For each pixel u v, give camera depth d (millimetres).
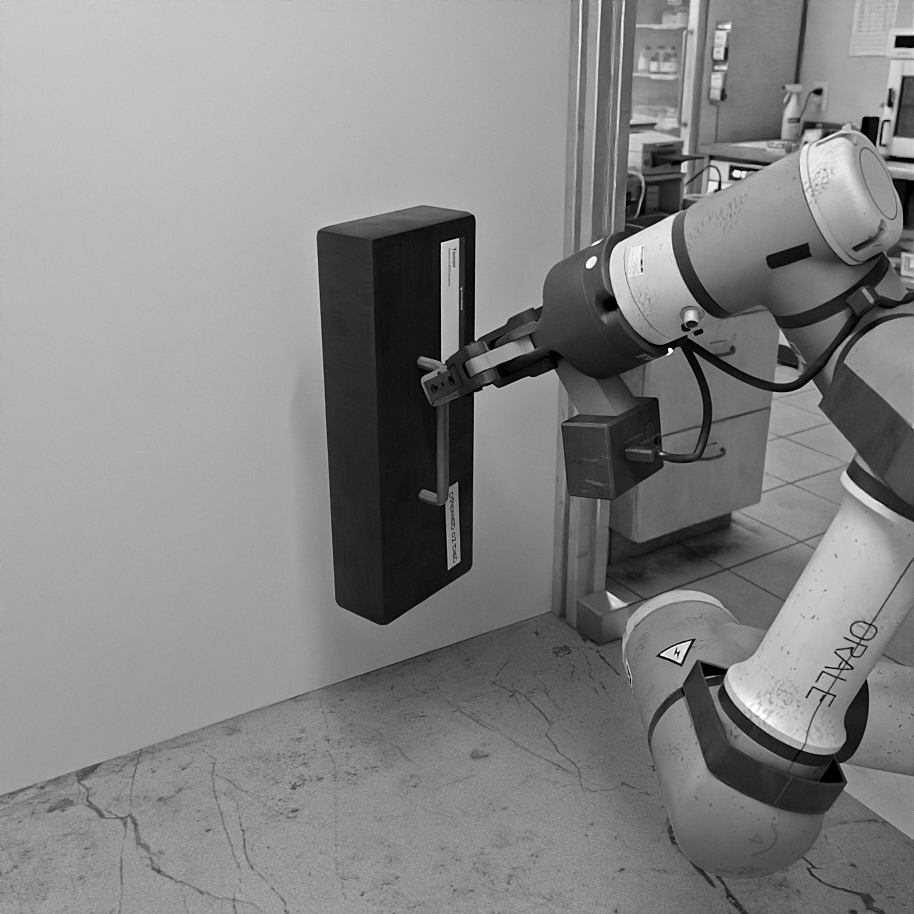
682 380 2647
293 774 857
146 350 780
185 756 879
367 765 867
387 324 668
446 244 695
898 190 4432
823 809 502
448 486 730
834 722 492
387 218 692
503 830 796
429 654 1020
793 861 515
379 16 790
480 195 886
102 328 757
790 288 517
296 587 918
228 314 804
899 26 4387
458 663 1005
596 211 906
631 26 863
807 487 3360
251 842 785
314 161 800
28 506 771
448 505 775
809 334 529
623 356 582
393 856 771
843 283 509
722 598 2711
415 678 982
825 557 480
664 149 2776
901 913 719
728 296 535
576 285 577
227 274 793
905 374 458
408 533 744
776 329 2781
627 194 2866
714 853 506
